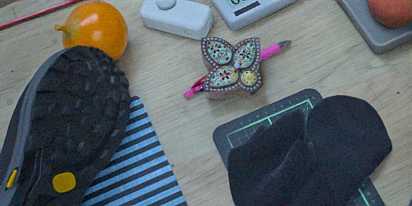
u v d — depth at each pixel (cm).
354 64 84.3
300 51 85.8
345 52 85.4
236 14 87.1
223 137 78.9
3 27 89.7
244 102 81.9
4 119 81.9
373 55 85.0
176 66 85.4
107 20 81.1
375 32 86.5
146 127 80.3
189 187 75.9
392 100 81.2
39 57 87.1
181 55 86.3
